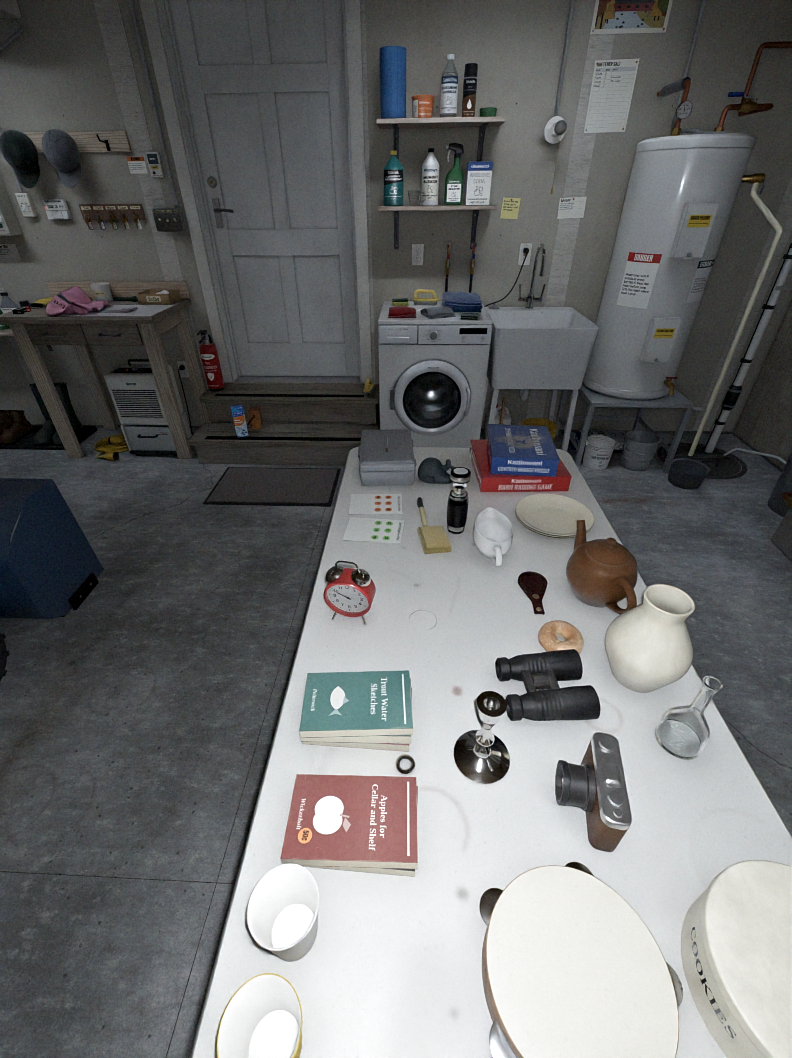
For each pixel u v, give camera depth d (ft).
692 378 10.655
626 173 8.591
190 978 3.577
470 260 9.420
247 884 2.013
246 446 10.075
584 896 1.838
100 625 6.513
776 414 9.988
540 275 8.864
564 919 1.780
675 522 8.394
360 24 7.636
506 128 8.304
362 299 9.981
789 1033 1.445
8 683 5.753
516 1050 1.518
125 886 4.056
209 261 9.732
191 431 11.532
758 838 2.137
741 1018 1.484
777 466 9.949
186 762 4.935
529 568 3.675
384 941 1.856
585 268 9.495
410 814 2.111
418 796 2.299
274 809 2.257
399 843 2.018
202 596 6.963
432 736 2.551
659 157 7.233
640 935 1.740
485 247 9.364
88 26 7.800
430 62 7.862
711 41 7.572
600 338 9.055
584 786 2.136
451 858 2.084
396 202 8.567
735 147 6.897
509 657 2.977
